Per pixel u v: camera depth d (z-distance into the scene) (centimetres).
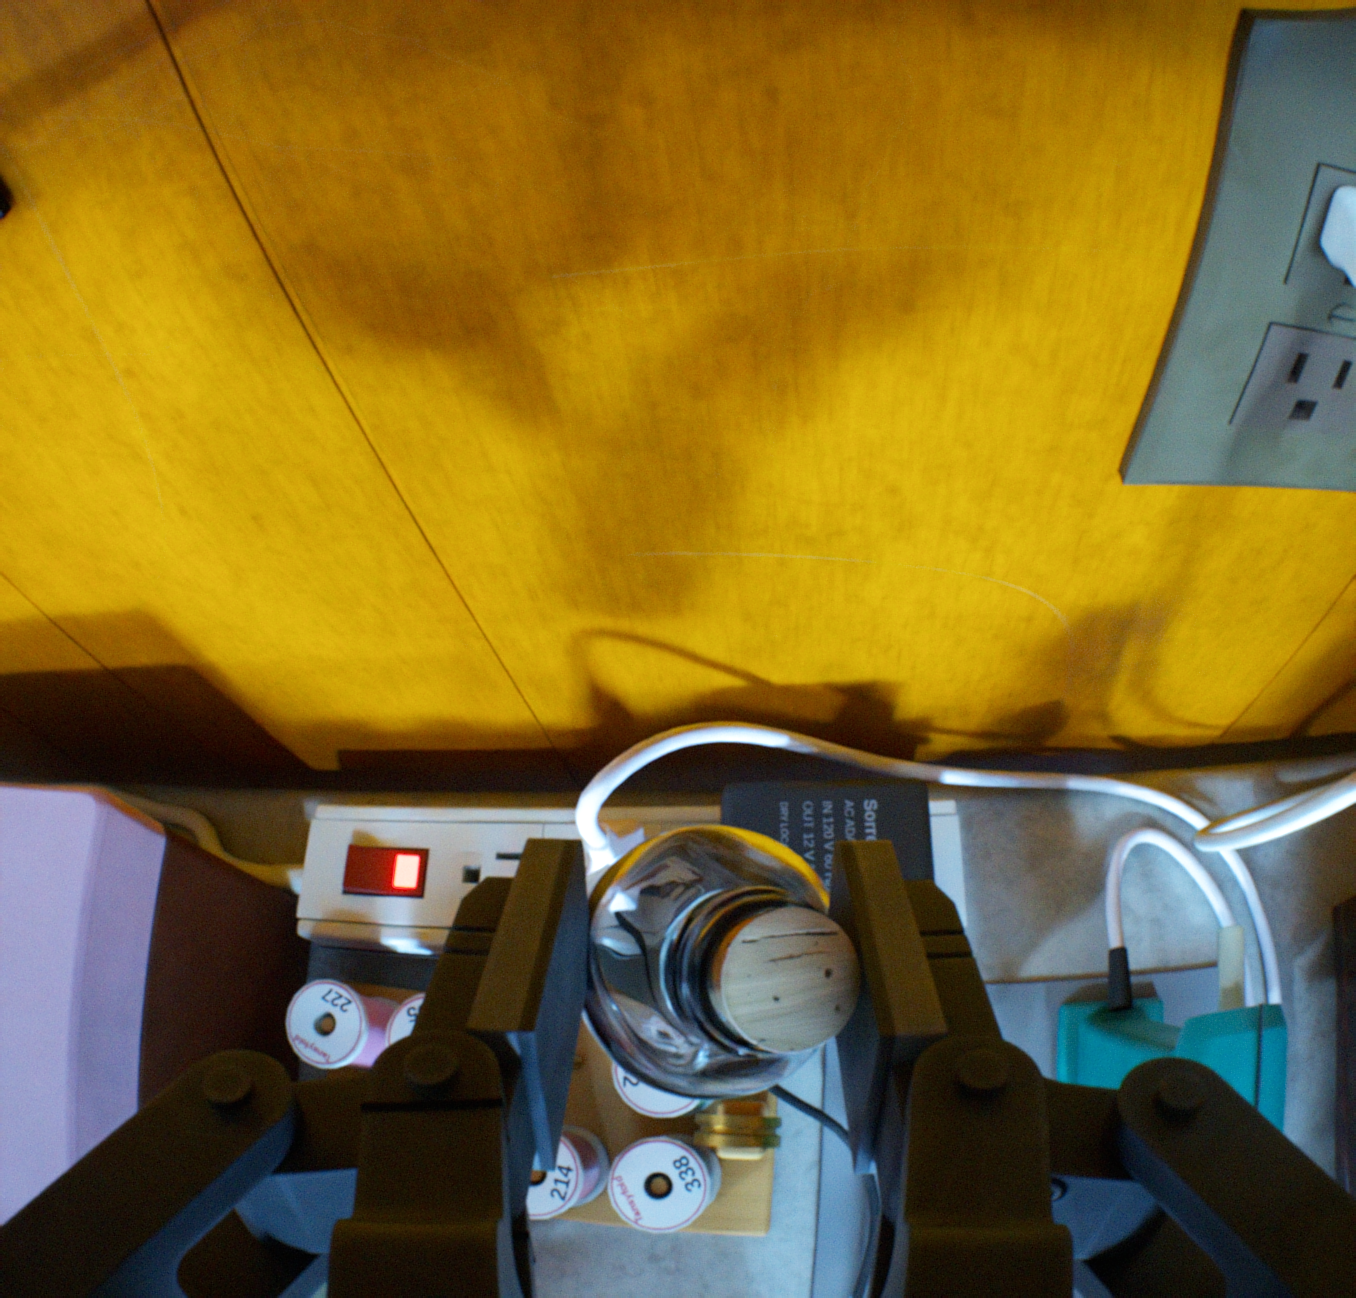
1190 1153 5.9
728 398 17.0
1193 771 30.1
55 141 10.5
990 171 12.2
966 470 18.6
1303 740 31.3
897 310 14.9
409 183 12.7
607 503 20.1
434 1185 6.2
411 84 11.1
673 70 11.0
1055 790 30.4
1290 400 14.8
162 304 14.5
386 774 36.0
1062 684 27.3
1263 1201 5.2
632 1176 21.5
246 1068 7.2
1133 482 17.9
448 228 13.6
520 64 10.9
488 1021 8.2
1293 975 25.5
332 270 14.2
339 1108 7.5
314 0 9.4
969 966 9.4
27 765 39.0
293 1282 6.7
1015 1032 26.4
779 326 15.4
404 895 28.3
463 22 10.2
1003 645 25.2
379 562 22.3
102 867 20.0
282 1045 27.6
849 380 16.5
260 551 21.9
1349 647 24.5
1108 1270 6.6
